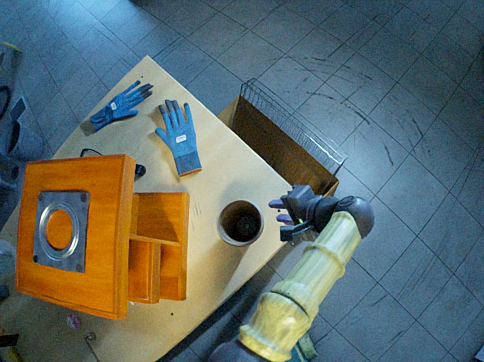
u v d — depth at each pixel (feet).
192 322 2.620
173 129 3.111
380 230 5.184
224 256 2.733
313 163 4.860
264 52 6.507
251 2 6.988
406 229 5.097
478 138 5.215
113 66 7.220
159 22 7.343
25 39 8.737
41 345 2.781
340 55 6.191
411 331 4.588
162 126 3.182
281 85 6.224
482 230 4.769
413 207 5.169
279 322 1.207
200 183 2.947
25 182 1.944
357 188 5.448
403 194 5.264
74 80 7.405
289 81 6.219
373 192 5.377
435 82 5.678
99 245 1.710
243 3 7.020
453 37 5.868
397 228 5.134
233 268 2.693
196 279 2.720
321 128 5.849
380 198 5.326
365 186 5.430
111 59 7.309
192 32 7.023
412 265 4.911
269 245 2.693
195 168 2.937
